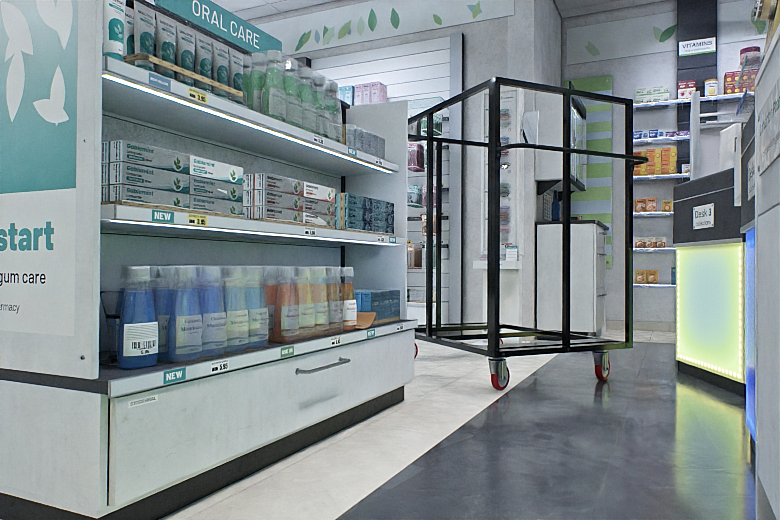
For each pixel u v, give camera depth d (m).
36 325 1.214
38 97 1.221
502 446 1.833
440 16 4.849
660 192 5.243
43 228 1.209
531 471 1.610
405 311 2.481
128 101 1.426
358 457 1.719
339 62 5.226
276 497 1.418
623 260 5.366
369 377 2.091
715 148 4.653
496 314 2.493
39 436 1.205
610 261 5.393
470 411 2.275
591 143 5.478
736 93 4.816
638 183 5.321
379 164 2.310
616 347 2.777
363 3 5.158
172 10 1.749
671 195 5.205
